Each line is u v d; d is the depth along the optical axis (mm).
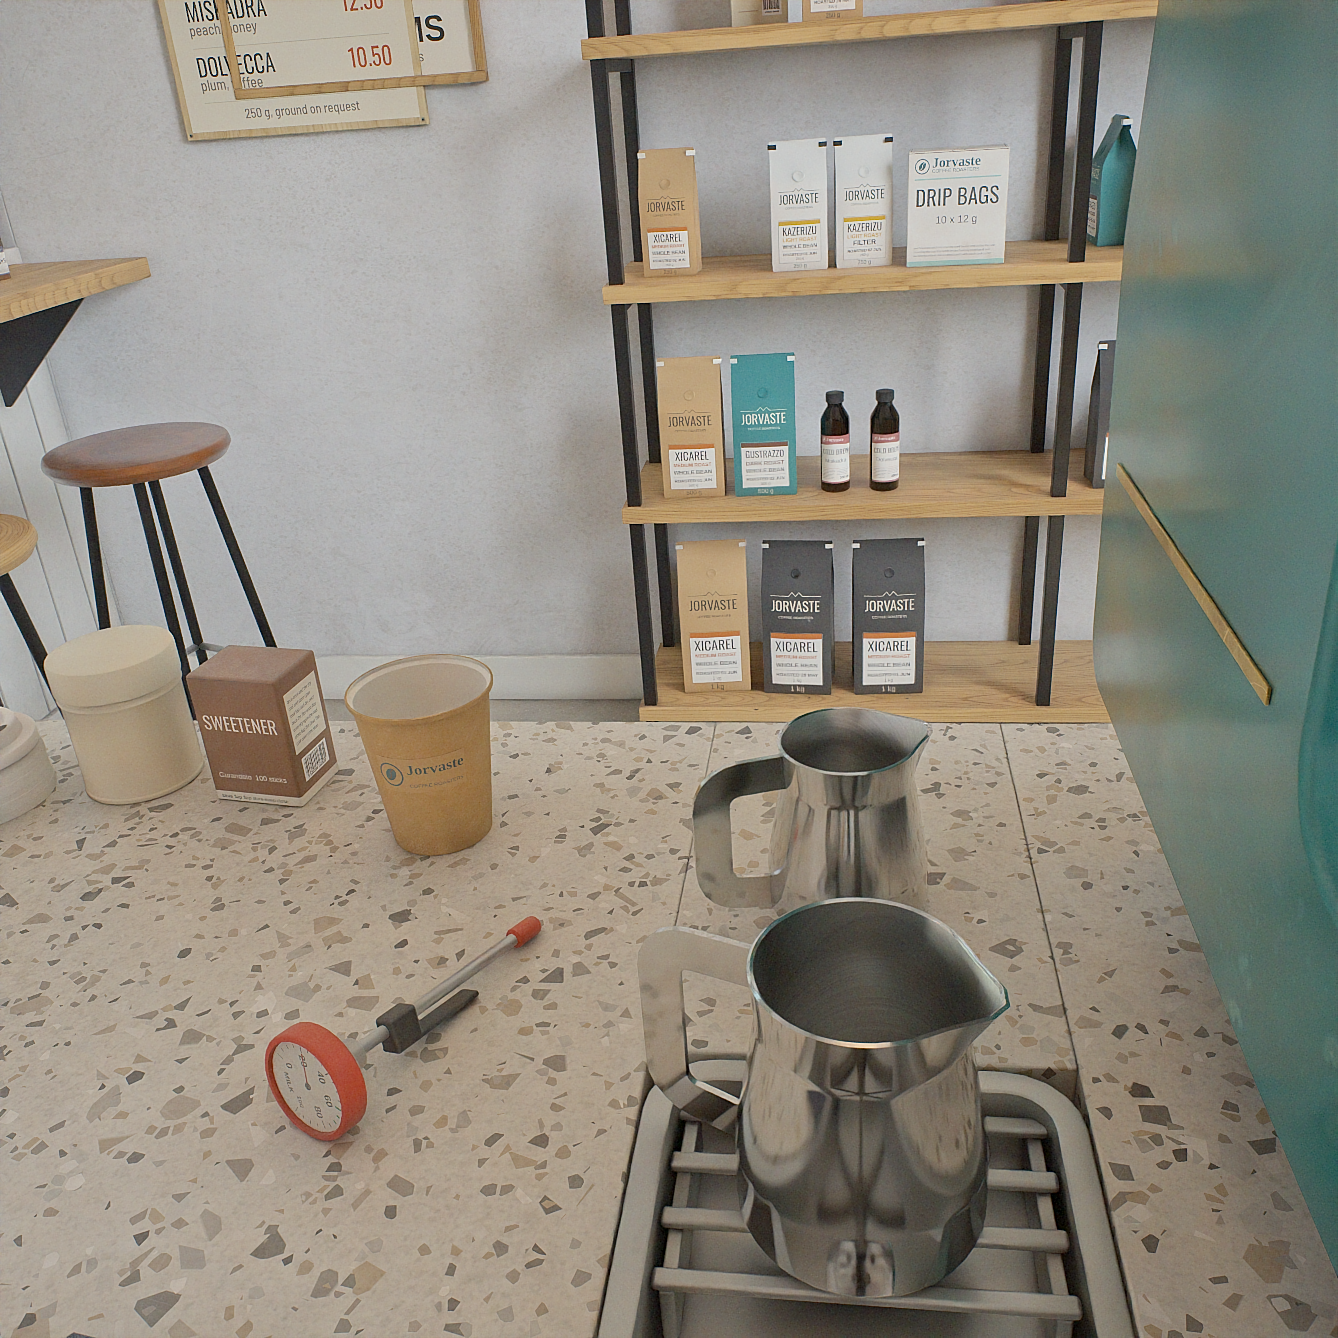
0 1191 489
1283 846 354
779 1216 430
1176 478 469
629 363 2183
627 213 2365
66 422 2715
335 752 798
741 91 2245
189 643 2928
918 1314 461
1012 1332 452
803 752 609
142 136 2419
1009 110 2202
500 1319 423
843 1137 407
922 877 589
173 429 2339
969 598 2622
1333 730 335
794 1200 423
